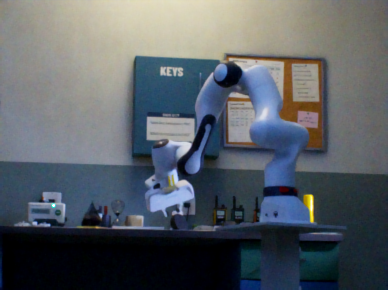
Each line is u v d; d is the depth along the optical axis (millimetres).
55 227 3690
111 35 4487
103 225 4202
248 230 3414
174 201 3840
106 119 4419
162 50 4511
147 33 4514
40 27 4444
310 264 3826
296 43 4613
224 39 4564
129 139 4420
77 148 4378
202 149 3679
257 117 3406
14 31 4423
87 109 4414
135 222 4191
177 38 4531
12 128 4350
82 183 4356
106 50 4472
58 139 4373
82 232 3702
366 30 4676
